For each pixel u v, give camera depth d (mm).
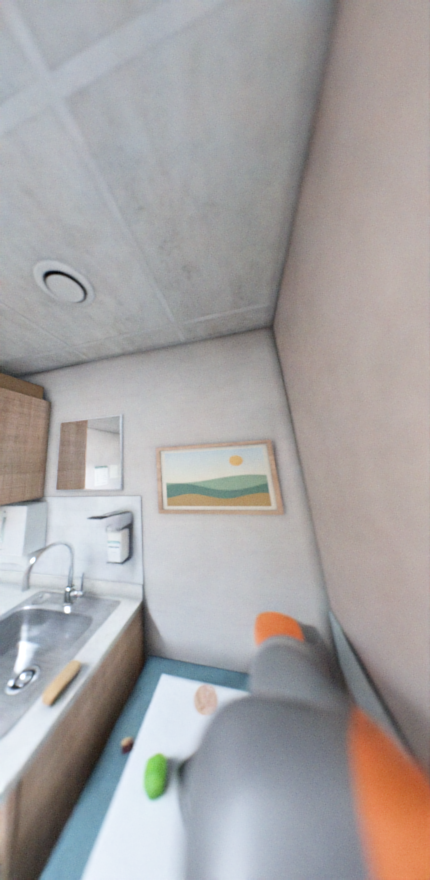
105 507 966
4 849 350
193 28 288
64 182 436
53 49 297
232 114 361
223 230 543
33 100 337
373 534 368
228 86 334
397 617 333
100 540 939
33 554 1014
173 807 413
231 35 294
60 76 317
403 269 233
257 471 825
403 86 204
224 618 760
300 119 371
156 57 307
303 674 279
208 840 145
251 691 300
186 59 310
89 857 365
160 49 301
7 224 505
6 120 355
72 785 472
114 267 629
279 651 327
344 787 151
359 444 371
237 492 828
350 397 378
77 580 919
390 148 227
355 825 138
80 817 407
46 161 405
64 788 454
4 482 914
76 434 1090
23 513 949
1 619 761
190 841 149
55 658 712
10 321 833
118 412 1065
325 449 530
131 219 508
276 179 449
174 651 779
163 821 397
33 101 338
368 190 267
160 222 518
